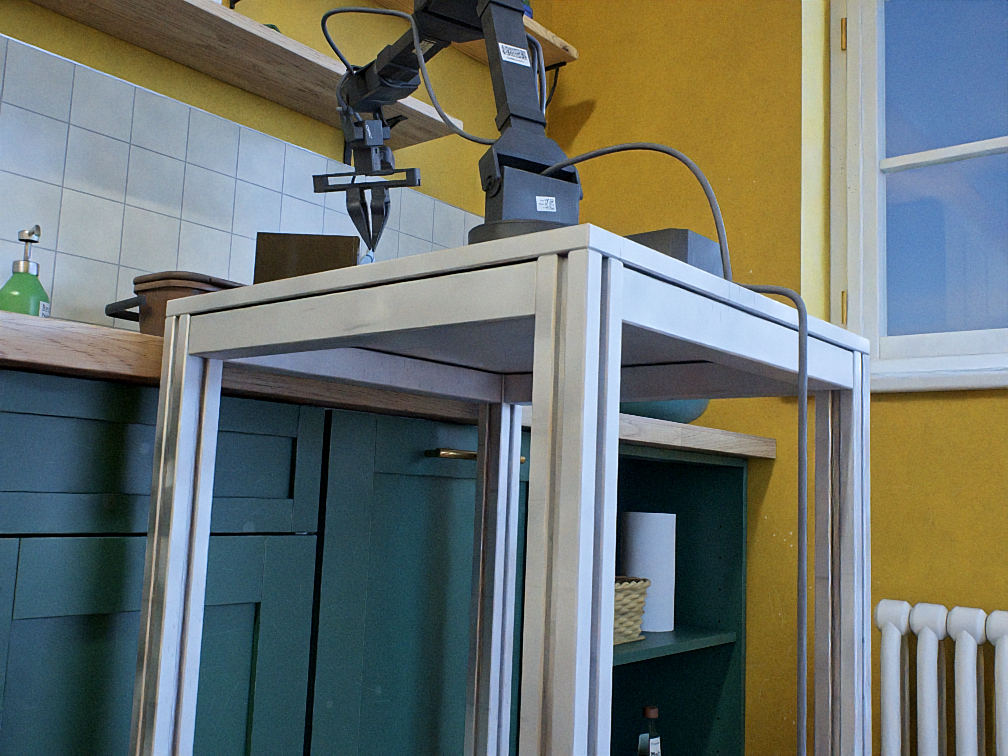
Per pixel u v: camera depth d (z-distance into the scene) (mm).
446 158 2129
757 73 2068
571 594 554
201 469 862
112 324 1496
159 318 1362
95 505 876
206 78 1659
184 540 846
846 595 887
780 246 1986
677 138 2178
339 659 1088
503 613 1178
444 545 1242
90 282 1472
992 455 1683
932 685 1580
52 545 844
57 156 1441
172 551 837
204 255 1630
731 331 719
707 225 2102
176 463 844
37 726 834
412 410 1140
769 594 1912
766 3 2074
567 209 930
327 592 1079
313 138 1837
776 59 2043
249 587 1000
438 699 1220
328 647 1077
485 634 1161
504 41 987
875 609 1669
